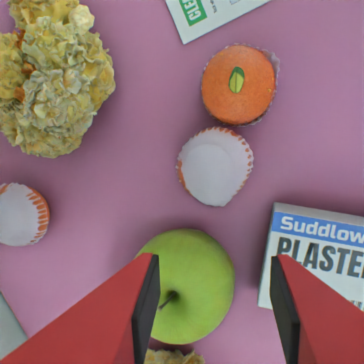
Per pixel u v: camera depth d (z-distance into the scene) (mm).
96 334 79
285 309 90
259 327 290
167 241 241
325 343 74
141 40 272
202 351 305
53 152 271
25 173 313
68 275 321
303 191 265
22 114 258
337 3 240
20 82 262
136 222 298
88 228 309
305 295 91
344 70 245
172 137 279
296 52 250
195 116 273
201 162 232
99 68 251
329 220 237
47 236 319
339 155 255
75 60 242
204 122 272
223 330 297
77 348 75
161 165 285
